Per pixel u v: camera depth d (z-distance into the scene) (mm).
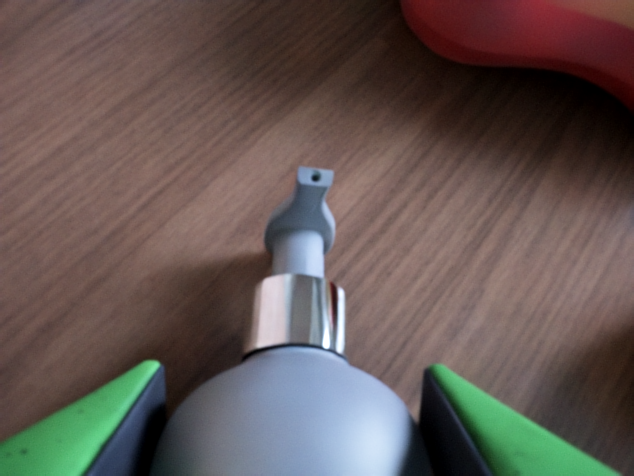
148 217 154
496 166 183
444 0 157
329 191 168
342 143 176
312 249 139
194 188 160
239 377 96
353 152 175
